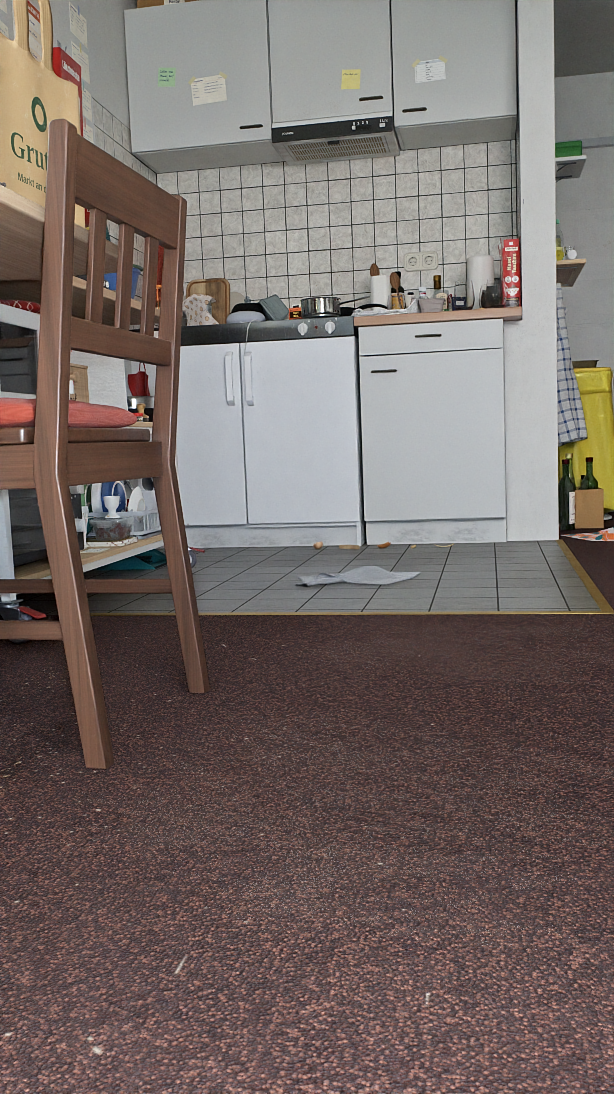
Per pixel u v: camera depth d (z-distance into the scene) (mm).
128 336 1375
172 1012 695
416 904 843
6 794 1155
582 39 4886
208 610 2403
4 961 774
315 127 3840
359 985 721
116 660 1870
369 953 765
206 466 3807
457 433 3621
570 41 4905
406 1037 656
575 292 5507
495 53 3709
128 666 1814
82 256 1448
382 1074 618
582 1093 594
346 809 1067
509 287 3690
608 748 1239
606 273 5464
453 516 3660
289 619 2237
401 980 725
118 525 2962
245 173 4257
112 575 3149
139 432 1542
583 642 1873
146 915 841
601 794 1083
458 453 3629
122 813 1080
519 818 1024
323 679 1658
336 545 3807
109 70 3808
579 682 1573
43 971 757
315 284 4257
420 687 1580
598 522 4101
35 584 1651
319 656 1837
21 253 1414
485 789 1112
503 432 3589
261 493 3778
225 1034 667
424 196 4127
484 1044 645
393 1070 622
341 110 3840
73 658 1223
